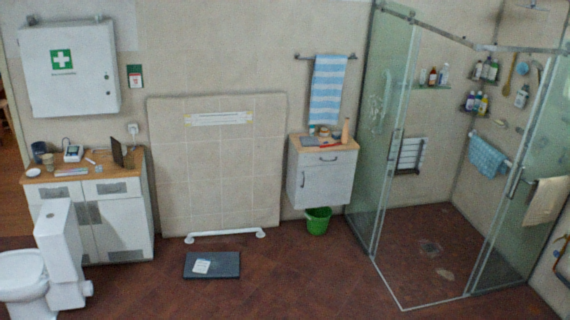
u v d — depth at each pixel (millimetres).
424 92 3356
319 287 2960
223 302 2782
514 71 3086
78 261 2395
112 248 2878
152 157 3037
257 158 3186
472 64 3340
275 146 3174
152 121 2829
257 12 2715
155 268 3020
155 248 3215
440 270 3174
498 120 3248
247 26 2745
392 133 2720
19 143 2708
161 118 2836
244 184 3273
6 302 2246
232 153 3111
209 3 2610
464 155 3789
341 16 2870
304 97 3110
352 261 3222
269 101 2979
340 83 3008
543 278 2897
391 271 3142
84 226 2733
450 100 3463
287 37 2851
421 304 2848
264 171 3260
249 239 3391
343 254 3290
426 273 3140
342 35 2942
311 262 3190
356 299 2872
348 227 3606
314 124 3173
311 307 2790
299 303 2816
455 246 3443
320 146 3028
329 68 2945
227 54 2805
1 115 4794
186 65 2771
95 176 2565
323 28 2882
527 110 2989
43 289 2287
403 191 3837
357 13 2888
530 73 2926
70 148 2723
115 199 2695
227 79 2892
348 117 3041
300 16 2800
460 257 3320
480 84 3461
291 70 2979
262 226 3527
